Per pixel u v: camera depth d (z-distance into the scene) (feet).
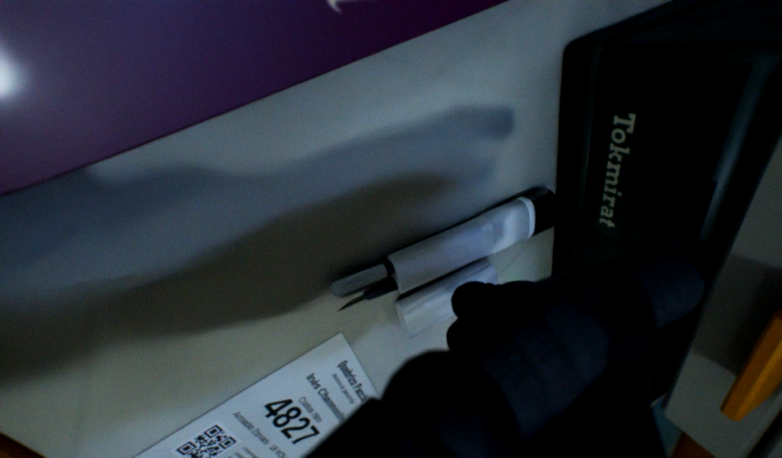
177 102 0.297
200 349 0.495
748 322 0.484
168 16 0.272
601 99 0.531
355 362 0.645
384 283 0.567
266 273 0.490
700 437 0.639
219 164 0.404
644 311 0.214
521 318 0.198
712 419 0.601
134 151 0.364
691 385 0.607
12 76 0.251
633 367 0.245
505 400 0.170
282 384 0.589
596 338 0.195
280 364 0.571
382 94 0.455
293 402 0.619
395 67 0.447
